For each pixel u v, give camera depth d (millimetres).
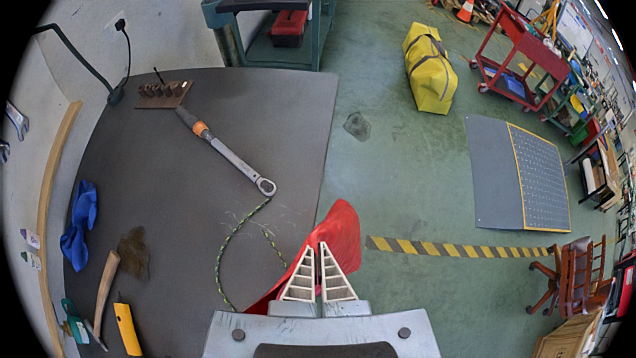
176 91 461
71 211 331
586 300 403
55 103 220
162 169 417
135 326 288
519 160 1396
